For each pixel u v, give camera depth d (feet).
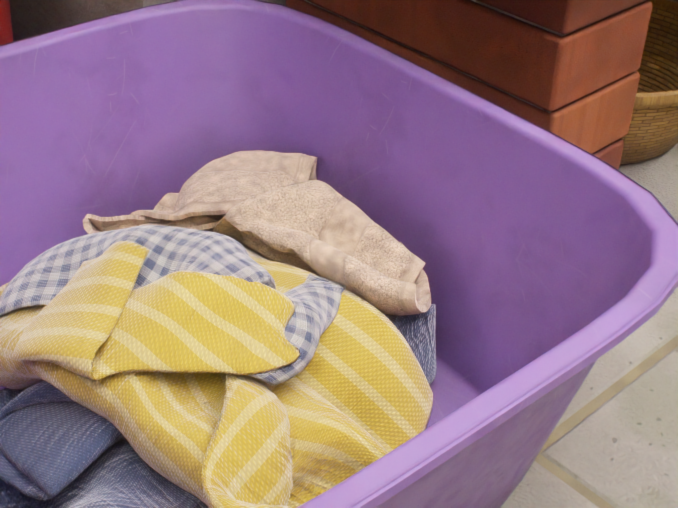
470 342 2.454
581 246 2.123
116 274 2.100
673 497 2.227
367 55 2.525
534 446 2.000
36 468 2.037
